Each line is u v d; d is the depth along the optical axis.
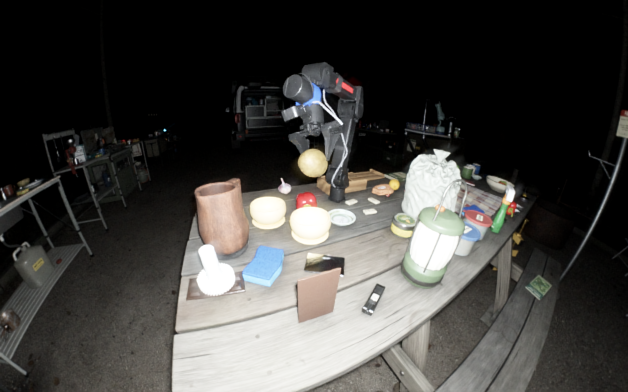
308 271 0.431
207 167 3.975
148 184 3.005
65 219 1.587
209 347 0.251
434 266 0.346
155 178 3.330
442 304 0.330
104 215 1.914
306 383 0.215
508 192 0.488
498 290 0.872
